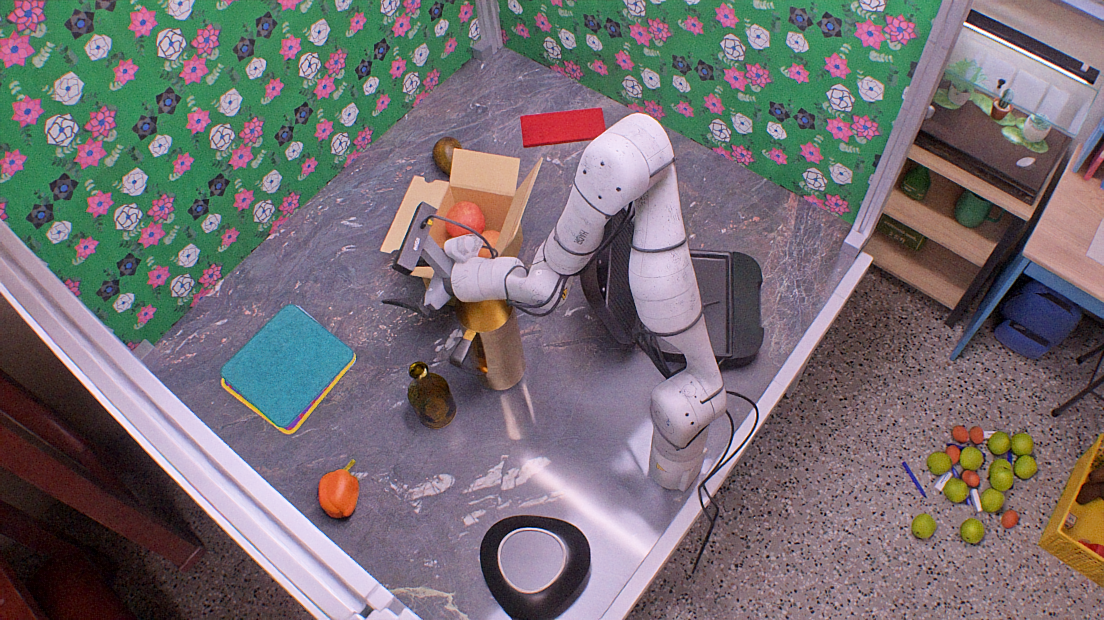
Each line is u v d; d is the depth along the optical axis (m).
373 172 1.901
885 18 1.319
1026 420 2.338
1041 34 1.957
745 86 1.657
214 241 1.686
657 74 1.806
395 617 0.529
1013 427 2.329
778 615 2.103
